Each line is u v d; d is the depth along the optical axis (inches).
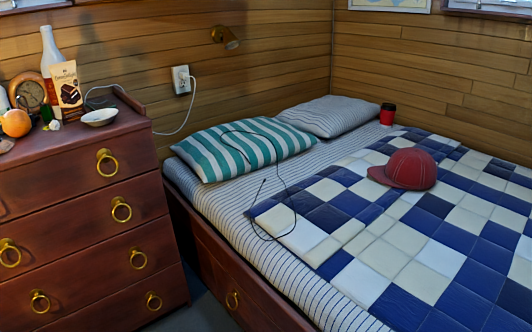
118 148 30.32
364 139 54.68
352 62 68.85
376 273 26.16
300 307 26.90
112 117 30.06
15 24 31.83
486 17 43.23
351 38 66.91
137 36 43.04
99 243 32.06
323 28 68.06
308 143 48.57
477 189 37.10
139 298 38.16
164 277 39.91
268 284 32.46
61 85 29.07
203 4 47.93
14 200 24.67
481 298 22.05
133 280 36.65
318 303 25.14
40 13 33.36
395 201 36.01
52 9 34.20
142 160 32.57
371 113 60.70
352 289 25.01
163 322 43.59
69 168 27.50
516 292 21.90
